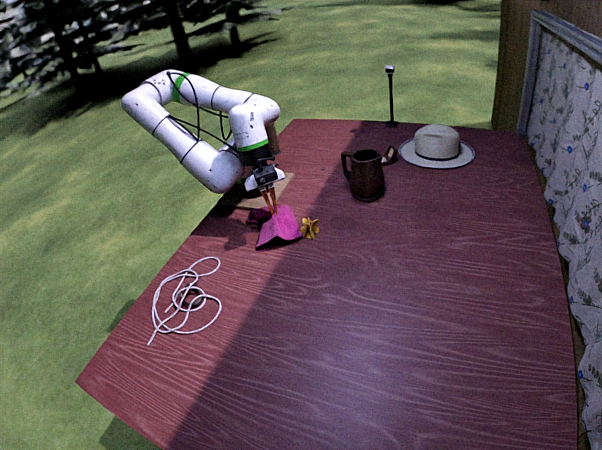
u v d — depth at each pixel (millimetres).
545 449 462
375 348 752
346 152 1165
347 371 719
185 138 1055
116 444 1272
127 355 833
